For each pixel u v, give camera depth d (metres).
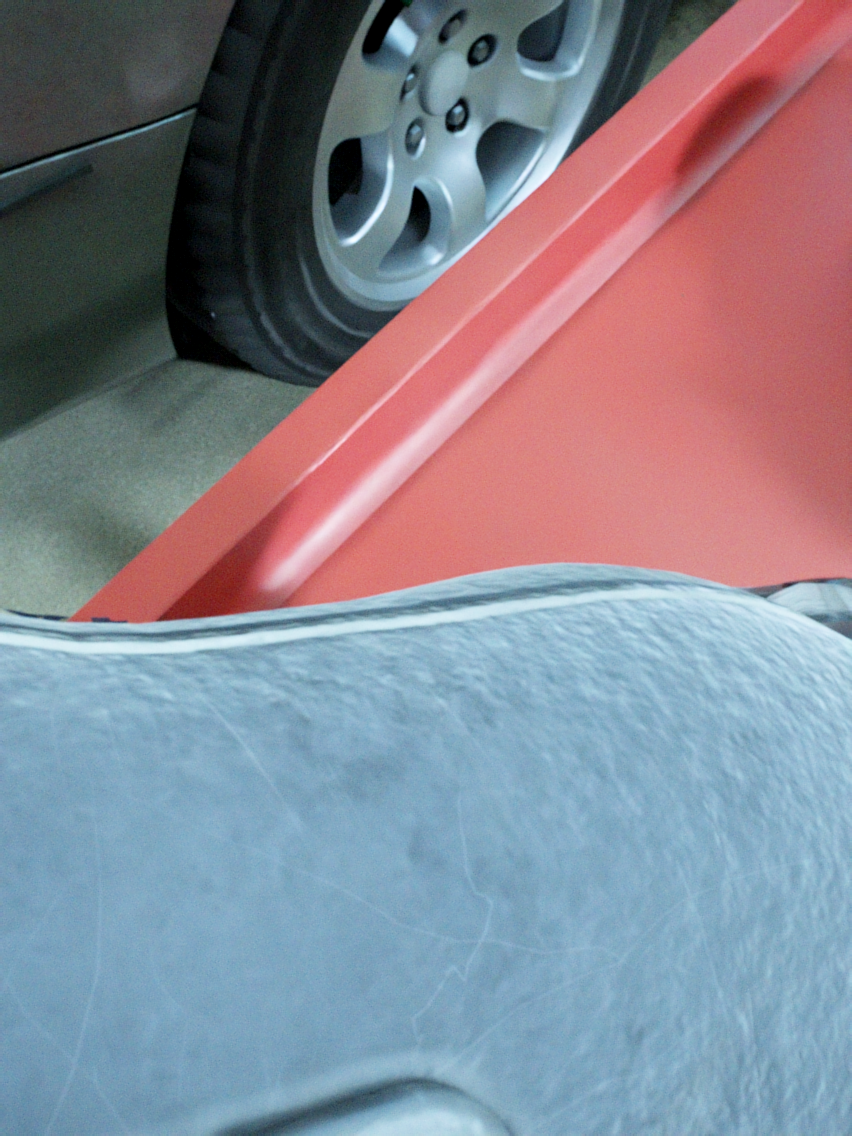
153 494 1.111
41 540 1.093
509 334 0.207
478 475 0.199
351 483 0.193
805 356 0.207
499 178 1.076
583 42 0.987
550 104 0.999
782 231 0.220
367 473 0.195
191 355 1.187
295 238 0.796
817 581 0.101
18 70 0.528
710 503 0.194
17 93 0.537
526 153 1.066
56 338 0.715
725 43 0.215
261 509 0.173
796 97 0.237
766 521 0.192
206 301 0.814
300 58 0.667
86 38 0.537
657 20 1.006
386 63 0.787
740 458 0.197
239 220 0.739
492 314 0.195
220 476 1.116
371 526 0.195
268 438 0.179
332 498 0.191
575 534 0.192
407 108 0.894
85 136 0.581
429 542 0.193
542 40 1.015
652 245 0.220
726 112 0.227
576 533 0.192
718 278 0.216
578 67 1.003
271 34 0.645
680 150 0.219
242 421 1.145
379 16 0.851
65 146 0.578
